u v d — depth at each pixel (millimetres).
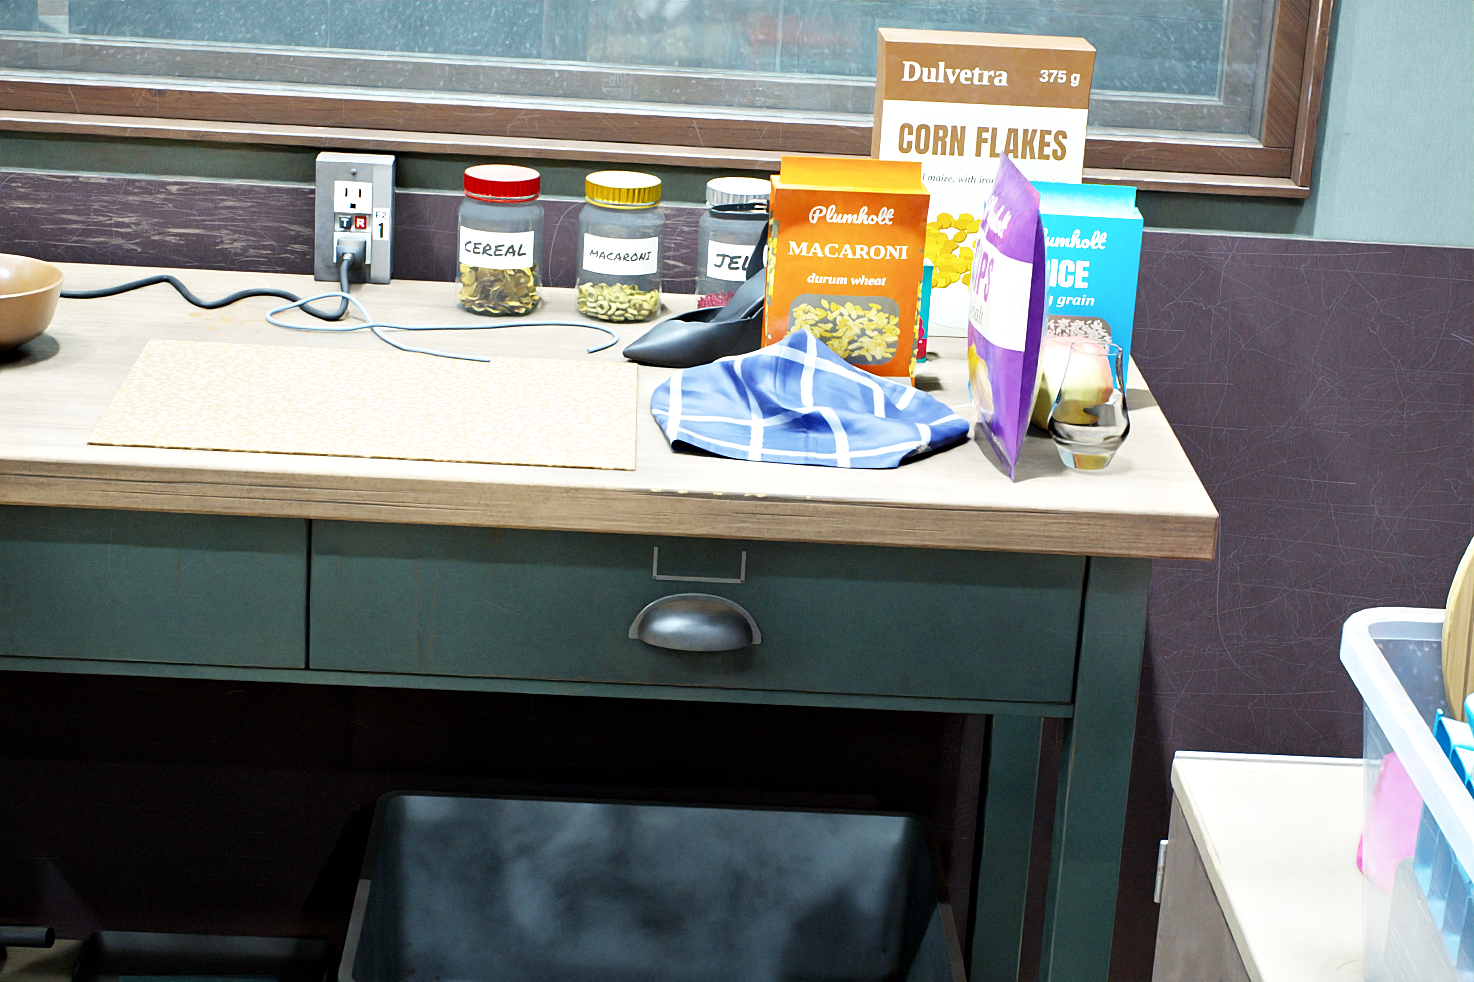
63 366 2494
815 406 2442
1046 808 3050
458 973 2934
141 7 3293
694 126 2846
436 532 2331
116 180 2818
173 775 3011
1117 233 2501
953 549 2347
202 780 3014
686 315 2654
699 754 3020
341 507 2280
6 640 2349
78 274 2784
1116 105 3069
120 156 2815
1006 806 2932
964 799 3044
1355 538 2966
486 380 2519
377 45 3327
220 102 2826
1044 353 2349
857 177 2508
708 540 2339
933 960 2716
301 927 3069
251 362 2528
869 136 2854
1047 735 3024
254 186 2823
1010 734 2908
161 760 3006
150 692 2982
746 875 2917
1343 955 1973
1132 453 2439
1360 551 2970
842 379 2462
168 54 3026
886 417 2472
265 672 2369
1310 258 2874
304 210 2832
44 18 5216
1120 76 3427
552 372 2554
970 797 3043
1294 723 3027
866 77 3095
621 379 2546
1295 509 2955
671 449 2374
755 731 3014
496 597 2349
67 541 2324
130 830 3029
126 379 2458
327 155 2795
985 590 2358
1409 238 2874
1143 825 3059
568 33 3274
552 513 2286
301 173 2824
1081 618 2382
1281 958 1964
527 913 2920
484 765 3017
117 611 2344
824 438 2409
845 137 2853
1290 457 2937
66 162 2815
